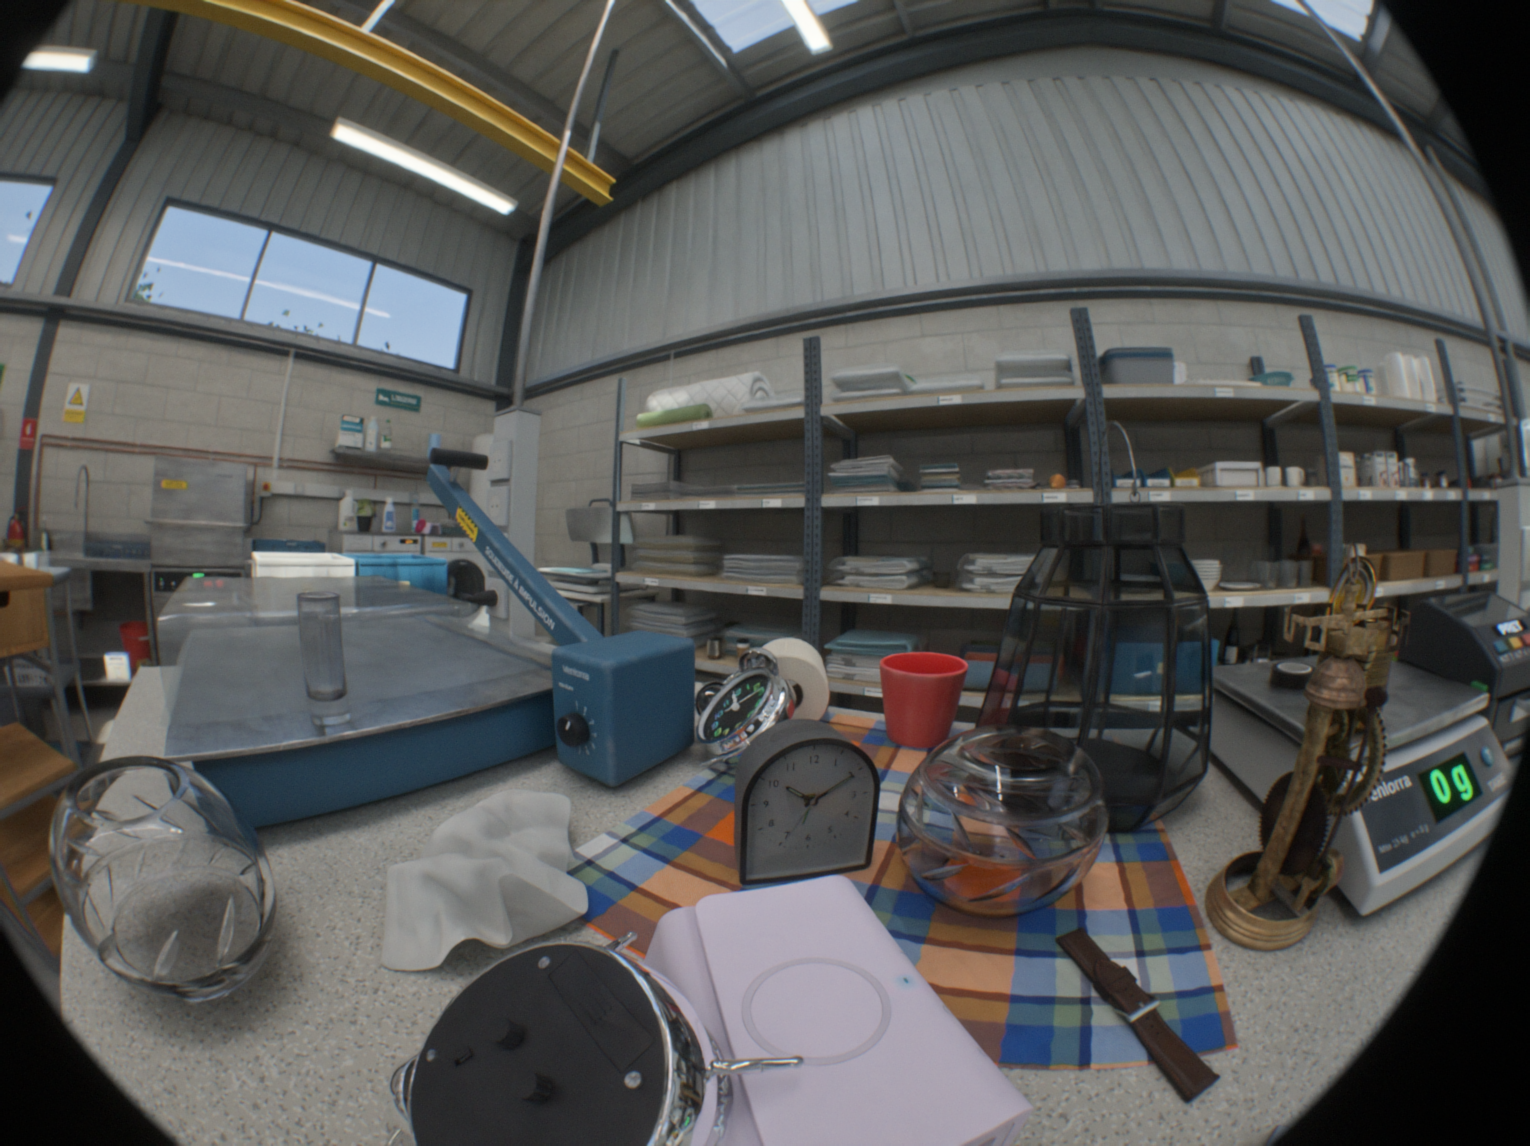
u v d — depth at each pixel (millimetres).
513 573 562
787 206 2911
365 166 2681
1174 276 1485
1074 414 1737
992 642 2011
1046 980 132
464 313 3881
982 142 2144
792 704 455
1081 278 1786
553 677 426
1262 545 1321
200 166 1367
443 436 3729
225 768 180
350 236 2745
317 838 219
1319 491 827
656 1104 52
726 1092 67
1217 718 286
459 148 2887
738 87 2694
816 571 2001
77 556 939
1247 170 1139
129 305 1206
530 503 985
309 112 1846
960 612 2213
